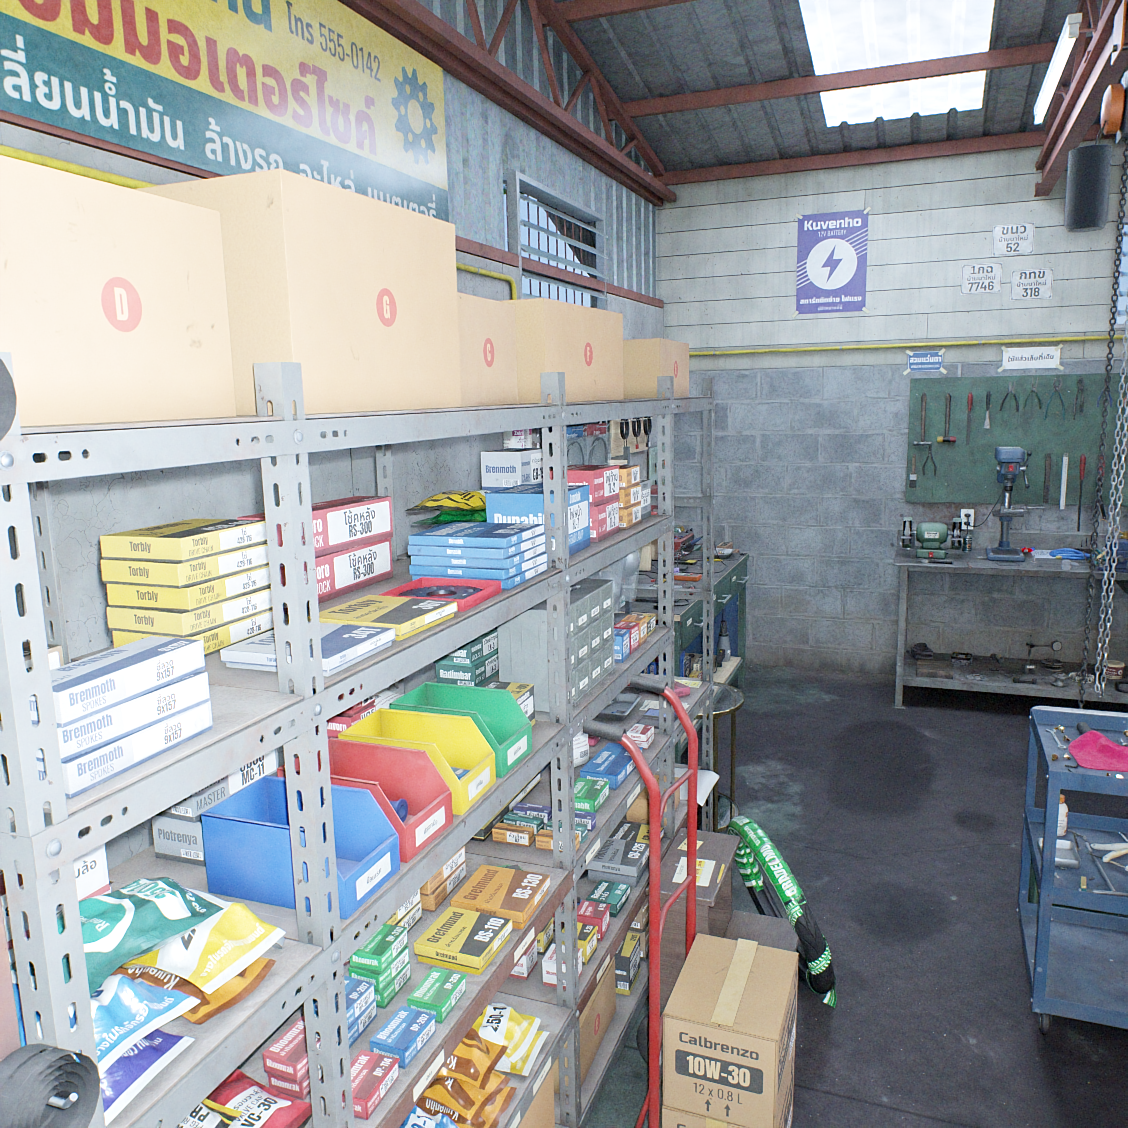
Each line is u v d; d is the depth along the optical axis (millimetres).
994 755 4797
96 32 2017
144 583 1372
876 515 6039
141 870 1481
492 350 1829
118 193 972
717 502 6400
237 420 1066
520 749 1883
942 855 3789
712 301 6196
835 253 5870
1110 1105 2460
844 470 6064
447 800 1597
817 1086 2552
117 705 951
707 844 2869
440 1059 1586
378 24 3082
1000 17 4290
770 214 5973
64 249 910
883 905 3434
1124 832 3011
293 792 1235
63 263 910
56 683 912
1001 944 3178
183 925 1106
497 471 2560
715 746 3673
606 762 2670
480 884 2024
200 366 1095
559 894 2092
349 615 1520
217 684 1255
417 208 3282
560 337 2091
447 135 3576
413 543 1874
